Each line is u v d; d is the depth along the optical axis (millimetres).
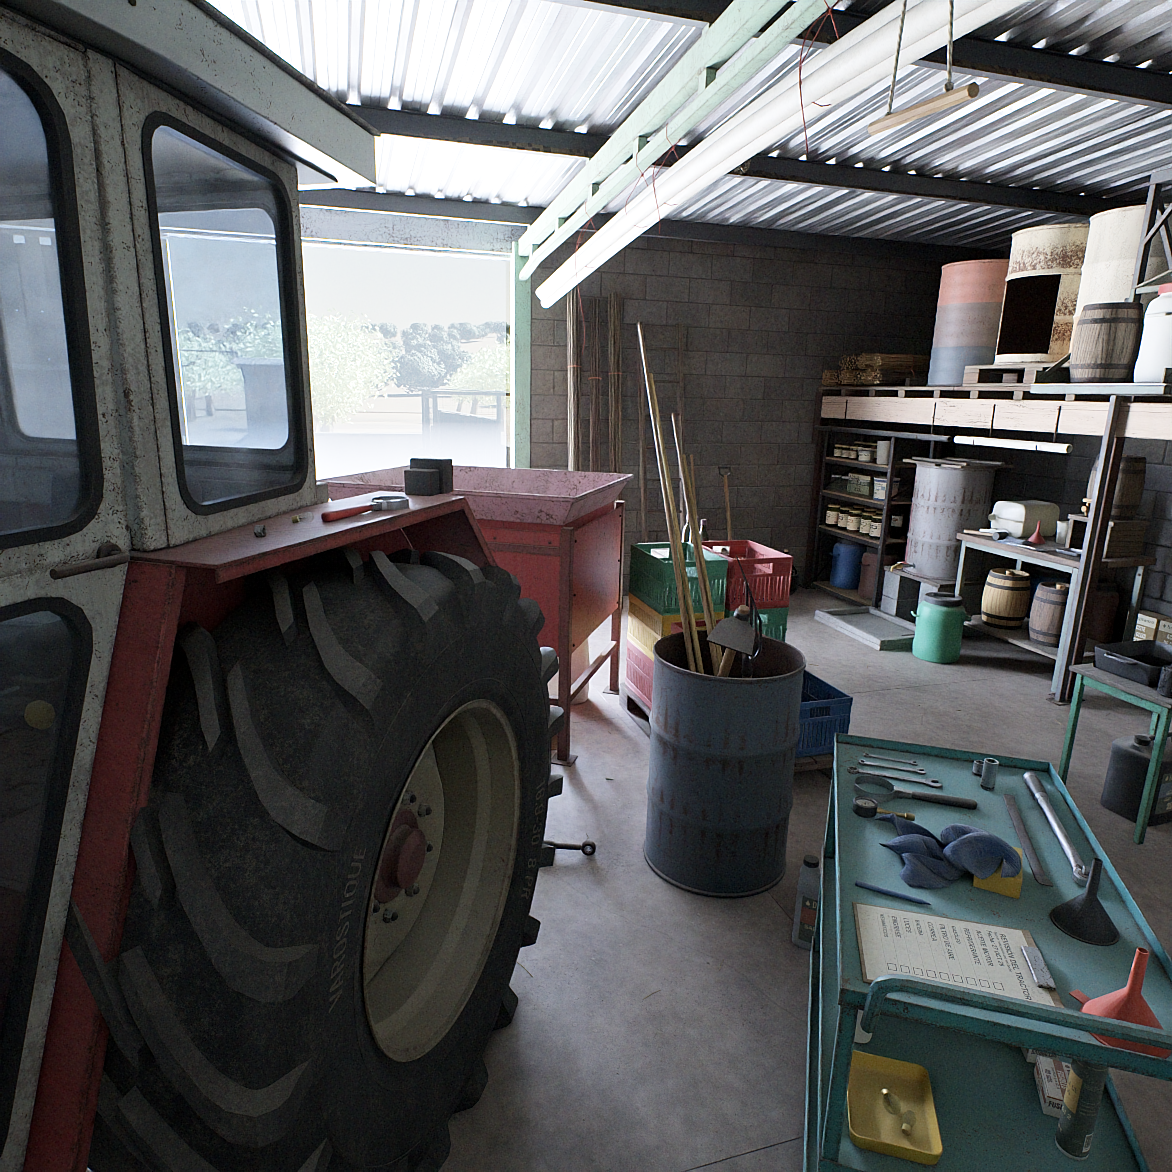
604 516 4239
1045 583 5333
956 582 5835
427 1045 1765
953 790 1998
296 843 1222
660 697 2912
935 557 6090
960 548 6015
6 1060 1140
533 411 6551
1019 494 7091
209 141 1390
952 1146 1431
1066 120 4249
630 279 6520
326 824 1220
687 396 6922
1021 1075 1585
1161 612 5904
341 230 5873
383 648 1430
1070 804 1914
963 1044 1658
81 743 1208
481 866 2185
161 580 1253
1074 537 5176
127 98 1188
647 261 6525
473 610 1705
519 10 3196
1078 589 4710
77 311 1131
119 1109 1201
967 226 6308
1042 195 5397
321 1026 1286
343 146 1697
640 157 3709
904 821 1755
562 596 3740
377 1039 1537
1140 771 3457
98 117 1142
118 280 1199
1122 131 4378
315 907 1251
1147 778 3278
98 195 1164
